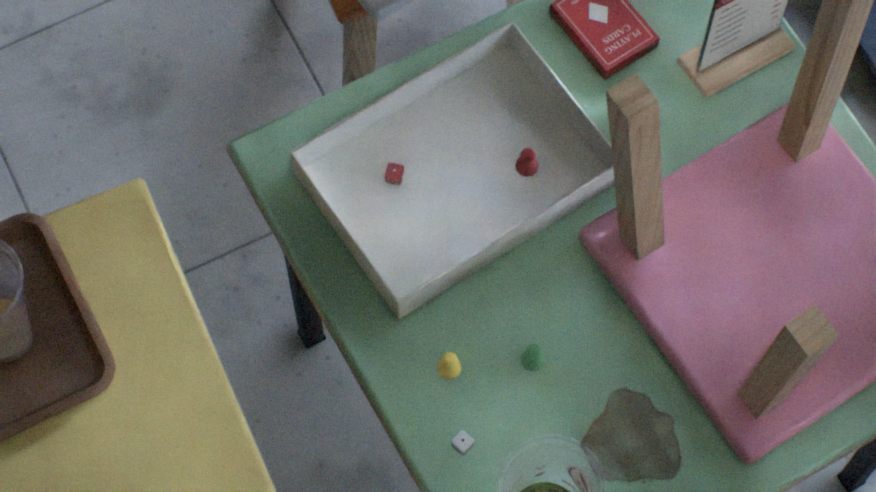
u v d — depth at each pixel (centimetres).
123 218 175.3
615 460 166.7
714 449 167.2
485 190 176.5
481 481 165.8
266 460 217.9
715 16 170.6
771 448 165.3
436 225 175.0
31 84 236.9
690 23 184.2
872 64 234.9
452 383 169.3
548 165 177.6
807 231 172.8
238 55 238.8
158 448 166.5
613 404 168.7
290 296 226.0
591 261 174.2
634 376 169.8
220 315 224.9
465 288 172.9
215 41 239.6
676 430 167.8
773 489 165.9
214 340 223.7
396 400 168.6
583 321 171.8
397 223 175.1
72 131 234.3
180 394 168.5
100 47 239.1
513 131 179.0
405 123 179.2
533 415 168.2
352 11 207.4
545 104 180.1
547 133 178.9
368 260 169.2
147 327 171.0
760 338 168.6
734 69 180.9
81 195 230.9
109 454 166.2
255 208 230.5
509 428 167.7
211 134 234.4
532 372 169.8
